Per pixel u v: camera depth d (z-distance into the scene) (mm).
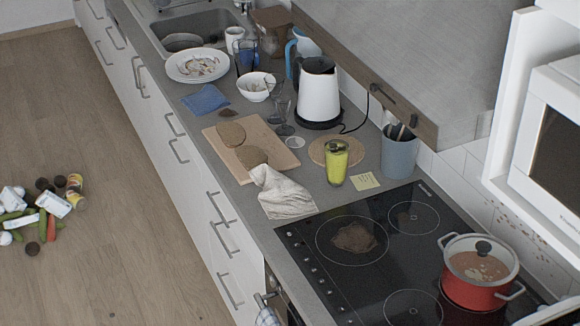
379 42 1376
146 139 3597
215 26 3300
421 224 2013
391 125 2082
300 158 2295
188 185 2869
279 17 2793
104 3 3571
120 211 3488
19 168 3802
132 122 3909
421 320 1731
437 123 1188
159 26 3179
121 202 3544
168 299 3011
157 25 3172
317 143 2345
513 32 1117
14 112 4263
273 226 2032
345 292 1812
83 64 4729
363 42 1401
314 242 1966
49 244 3310
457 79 1217
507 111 1208
